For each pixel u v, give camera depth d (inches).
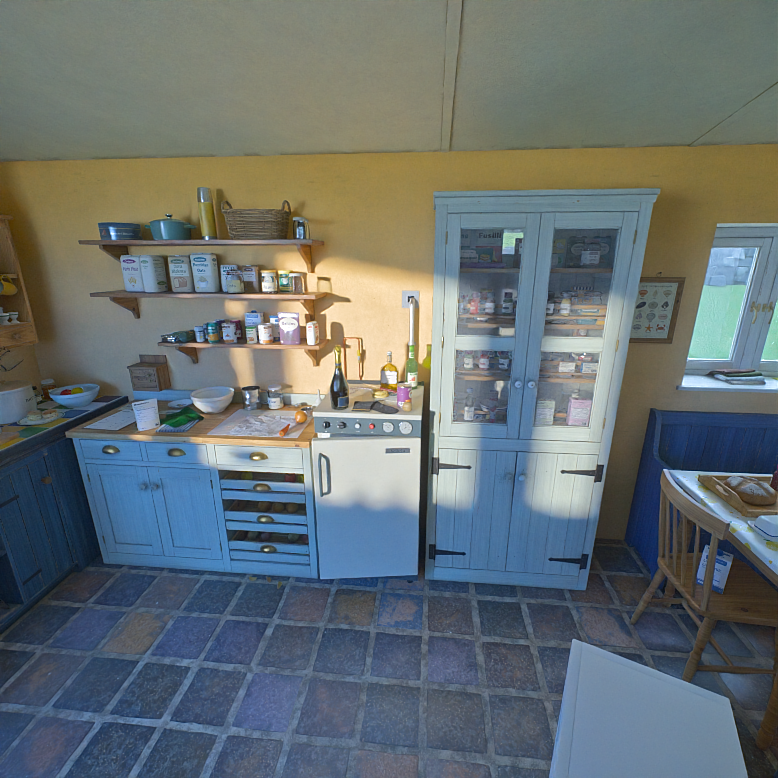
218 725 64.32
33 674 72.20
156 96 65.79
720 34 50.21
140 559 97.15
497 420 83.74
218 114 71.10
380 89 62.90
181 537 94.44
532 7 46.47
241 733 63.31
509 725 64.34
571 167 83.21
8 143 83.93
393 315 95.46
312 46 53.50
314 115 70.93
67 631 80.56
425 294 93.36
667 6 46.03
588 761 33.98
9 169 93.83
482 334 76.57
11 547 79.72
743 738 62.61
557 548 88.09
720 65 56.02
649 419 96.26
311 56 55.48
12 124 75.85
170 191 91.94
